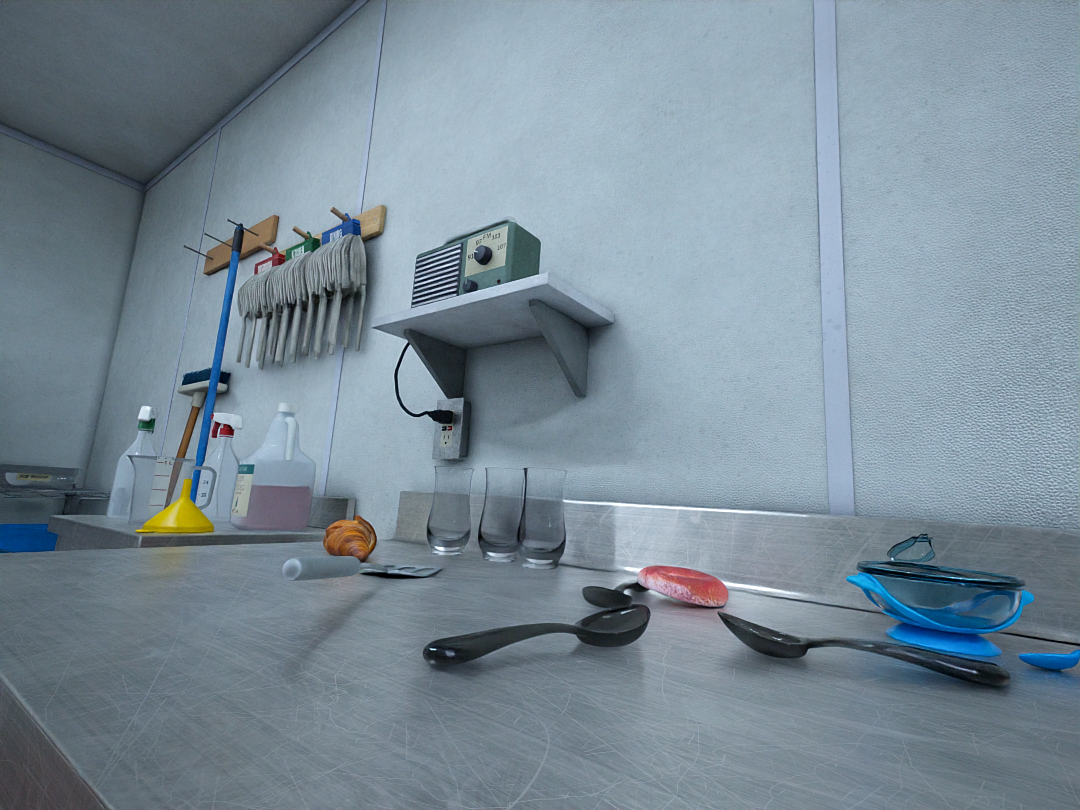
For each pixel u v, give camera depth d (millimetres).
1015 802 206
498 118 1240
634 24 1038
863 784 210
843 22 793
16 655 304
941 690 335
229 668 296
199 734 218
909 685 341
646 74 998
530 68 1202
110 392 2720
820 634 469
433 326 1016
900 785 211
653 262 915
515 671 316
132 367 2580
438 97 1406
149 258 2732
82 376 2732
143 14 1909
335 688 274
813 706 290
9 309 2543
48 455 2615
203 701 251
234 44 2004
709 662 360
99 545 1077
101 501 2488
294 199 1830
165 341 2365
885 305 692
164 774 188
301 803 174
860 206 731
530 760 210
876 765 227
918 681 351
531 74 1197
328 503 1337
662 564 776
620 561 817
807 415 723
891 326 683
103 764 193
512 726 240
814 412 719
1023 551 550
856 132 753
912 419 652
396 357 1316
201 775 188
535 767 205
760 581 692
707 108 905
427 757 208
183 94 2279
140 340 2581
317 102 1853
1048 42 643
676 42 969
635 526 812
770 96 840
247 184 2112
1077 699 339
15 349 2549
